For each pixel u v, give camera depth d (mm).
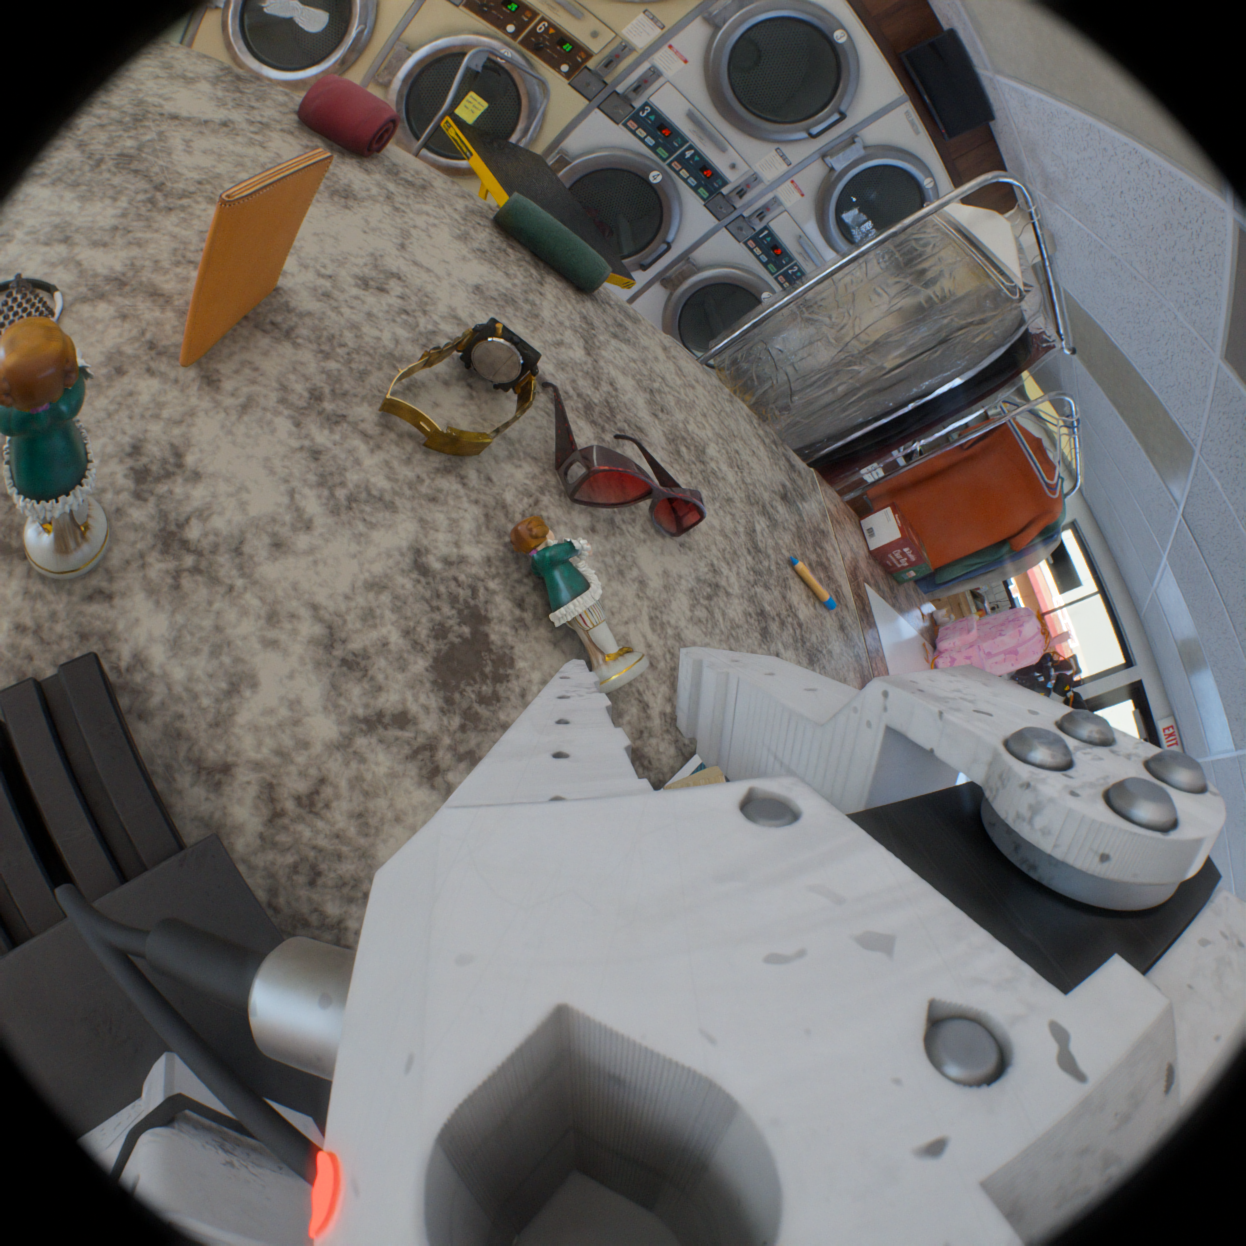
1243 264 521
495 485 337
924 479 1717
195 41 764
